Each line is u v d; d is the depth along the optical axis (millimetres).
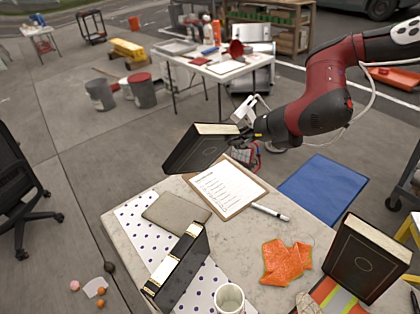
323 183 1929
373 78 3215
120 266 1565
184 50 2355
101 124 2978
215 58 2192
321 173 2011
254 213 886
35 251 1684
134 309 1352
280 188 1931
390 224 1586
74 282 1438
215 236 831
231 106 3014
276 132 584
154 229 874
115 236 869
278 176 2034
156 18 8144
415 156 1347
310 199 1823
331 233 798
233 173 1048
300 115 520
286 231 820
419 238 795
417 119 2467
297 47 3899
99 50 5725
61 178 2282
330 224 1649
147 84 2983
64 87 4114
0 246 1741
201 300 680
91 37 6331
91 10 5853
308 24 3893
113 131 2827
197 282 720
